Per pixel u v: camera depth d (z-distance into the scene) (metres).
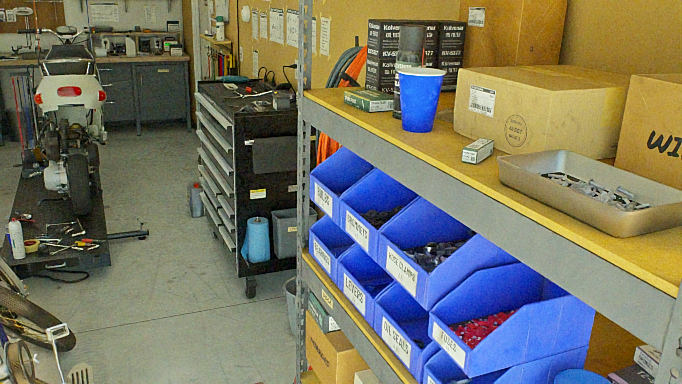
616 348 1.330
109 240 4.139
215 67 5.664
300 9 1.531
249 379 2.763
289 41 3.580
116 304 3.343
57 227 3.861
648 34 1.310
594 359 1.288
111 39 6.897
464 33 1.605
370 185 1.488
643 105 0.929
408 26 1.233
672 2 1.246
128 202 4.837
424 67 1.265
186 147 6.429
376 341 1.330
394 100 1.297
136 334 3.073
